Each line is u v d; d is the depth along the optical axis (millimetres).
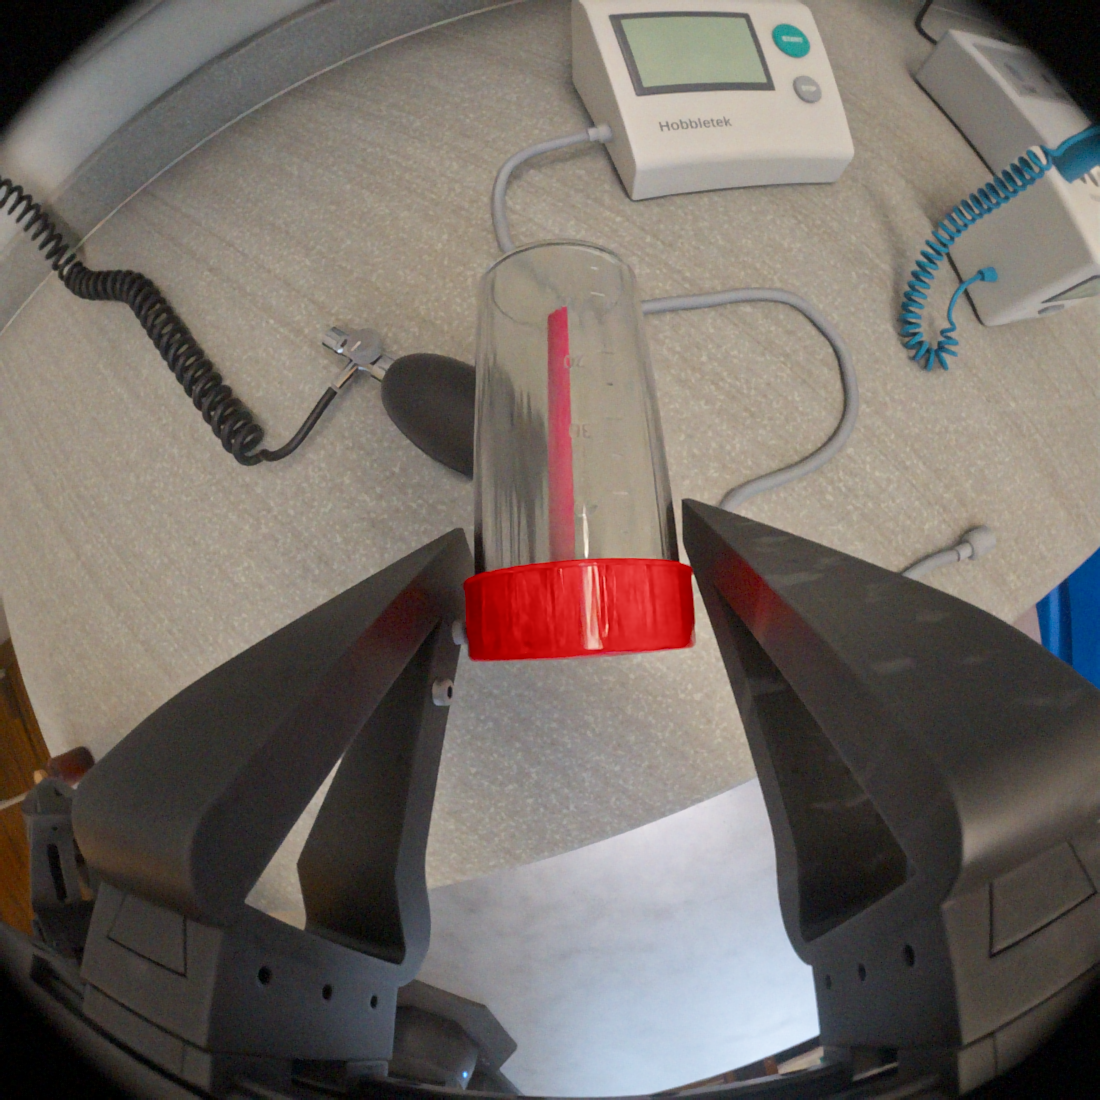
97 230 253
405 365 212
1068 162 107
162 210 250
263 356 248
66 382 255
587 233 241
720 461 241
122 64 141
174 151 239
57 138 155
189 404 251
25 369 258
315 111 244
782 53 169
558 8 236
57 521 257
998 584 236
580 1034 412
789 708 67
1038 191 134
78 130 165
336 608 69
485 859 250
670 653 244
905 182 232
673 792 245
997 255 189
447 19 237
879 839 54
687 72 177
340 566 249
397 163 243
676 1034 408
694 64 175
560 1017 412
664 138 198
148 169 238
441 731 82
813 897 54
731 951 403
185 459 251
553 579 73
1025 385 232
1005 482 234
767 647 60
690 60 174
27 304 257
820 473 239
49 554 258
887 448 238
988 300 213
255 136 246
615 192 240
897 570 239
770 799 65
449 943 413
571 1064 413
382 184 244
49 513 258
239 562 251
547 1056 414
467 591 85
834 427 239
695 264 239
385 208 244
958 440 235
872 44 227
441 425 204
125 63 142
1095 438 229
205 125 234
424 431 209
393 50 242
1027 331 230
